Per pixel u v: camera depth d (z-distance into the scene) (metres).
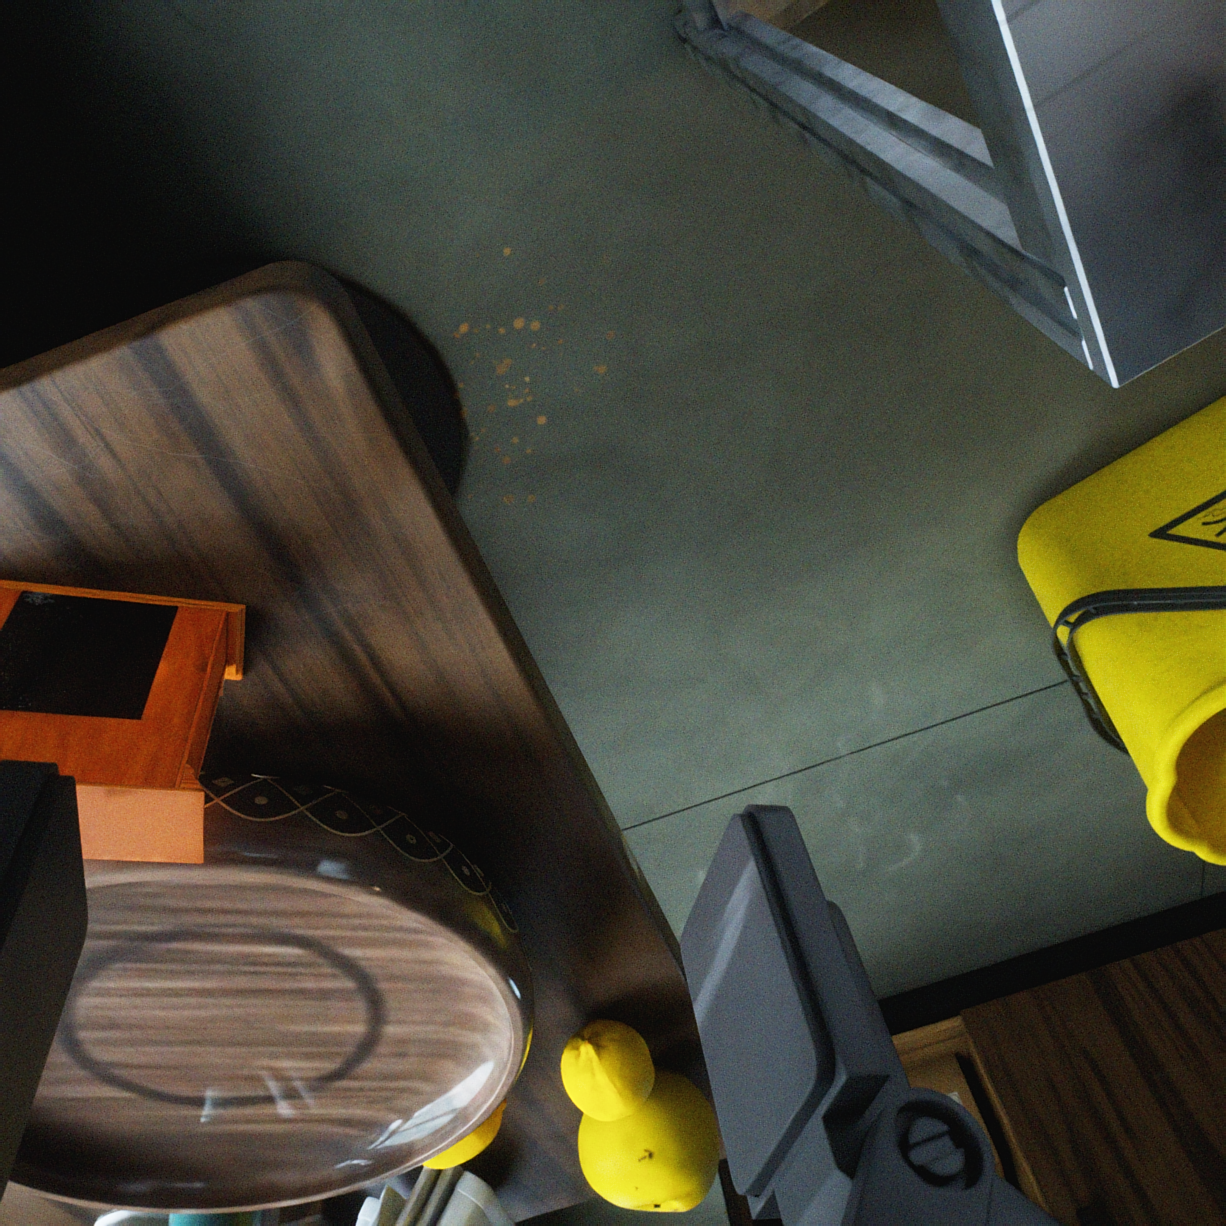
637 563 1.341
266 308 0.342
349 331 0.354
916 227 0.515
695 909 0.146
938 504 1.352
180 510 0.382
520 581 1.331
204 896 0.439
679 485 1.278
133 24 0.914
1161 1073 1.744
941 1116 0.108
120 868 0.390
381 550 0.404
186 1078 0.518
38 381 0.347
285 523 0.391
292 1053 0.518
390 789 0.483
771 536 1.345
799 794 1.660
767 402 1.227
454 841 0.511
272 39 0.935
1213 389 1.306
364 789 0.481
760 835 0.131
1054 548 1.310
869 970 2.002
